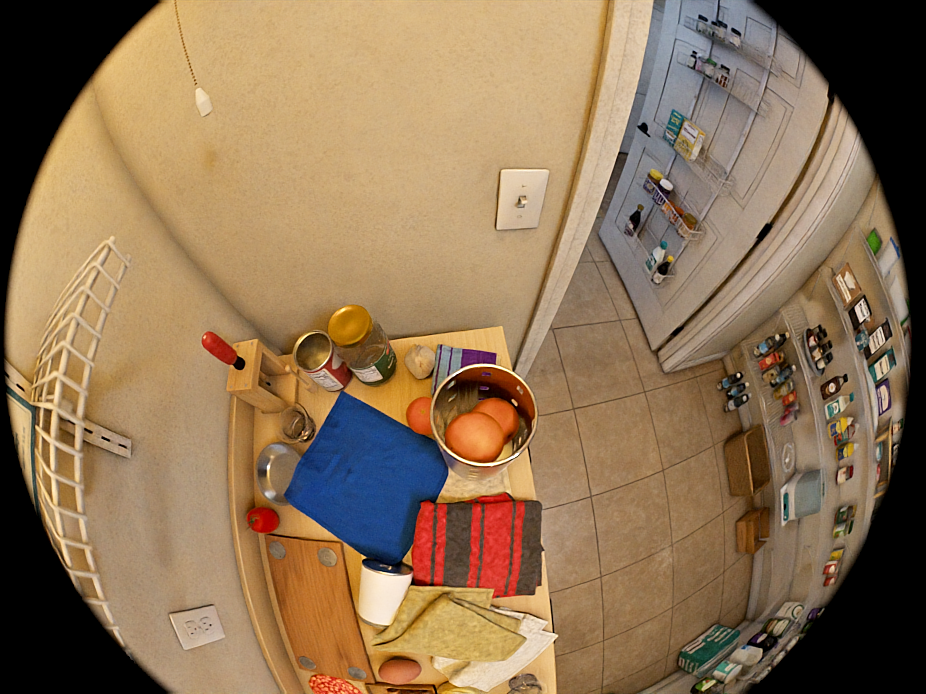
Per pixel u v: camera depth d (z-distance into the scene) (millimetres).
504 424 383
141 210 221
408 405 538
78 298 118
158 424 264
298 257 447
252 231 371
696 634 671
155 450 243
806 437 696
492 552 389
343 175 333
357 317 428
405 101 256
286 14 112
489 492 463
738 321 998
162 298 299
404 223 430
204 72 126
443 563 371
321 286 524
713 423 1332
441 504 419
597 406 1439
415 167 344
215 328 447
